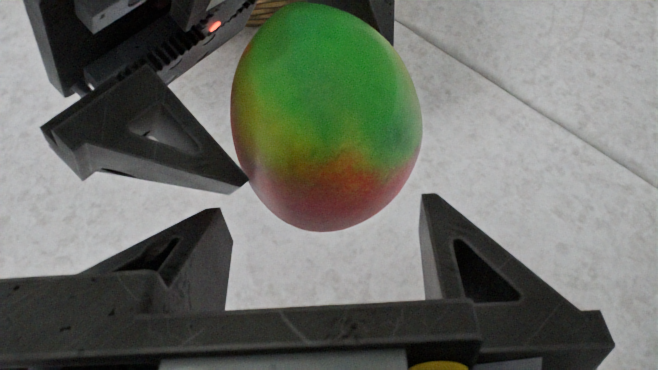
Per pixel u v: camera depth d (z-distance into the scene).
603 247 0.264
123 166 0.147
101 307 0.084
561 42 0.326
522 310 0.102
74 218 0.270
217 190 0.156
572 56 0.321
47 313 0.084
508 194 0.277
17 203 0.274
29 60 0.318
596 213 0.272
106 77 0.161
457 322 0.076
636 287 0.254
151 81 0.138
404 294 0.253
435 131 0.295
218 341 0.078
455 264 0.112
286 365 0.076
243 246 0.264
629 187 0.279
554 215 0.272
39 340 0.081
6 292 0.088
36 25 0.124
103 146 0.131
